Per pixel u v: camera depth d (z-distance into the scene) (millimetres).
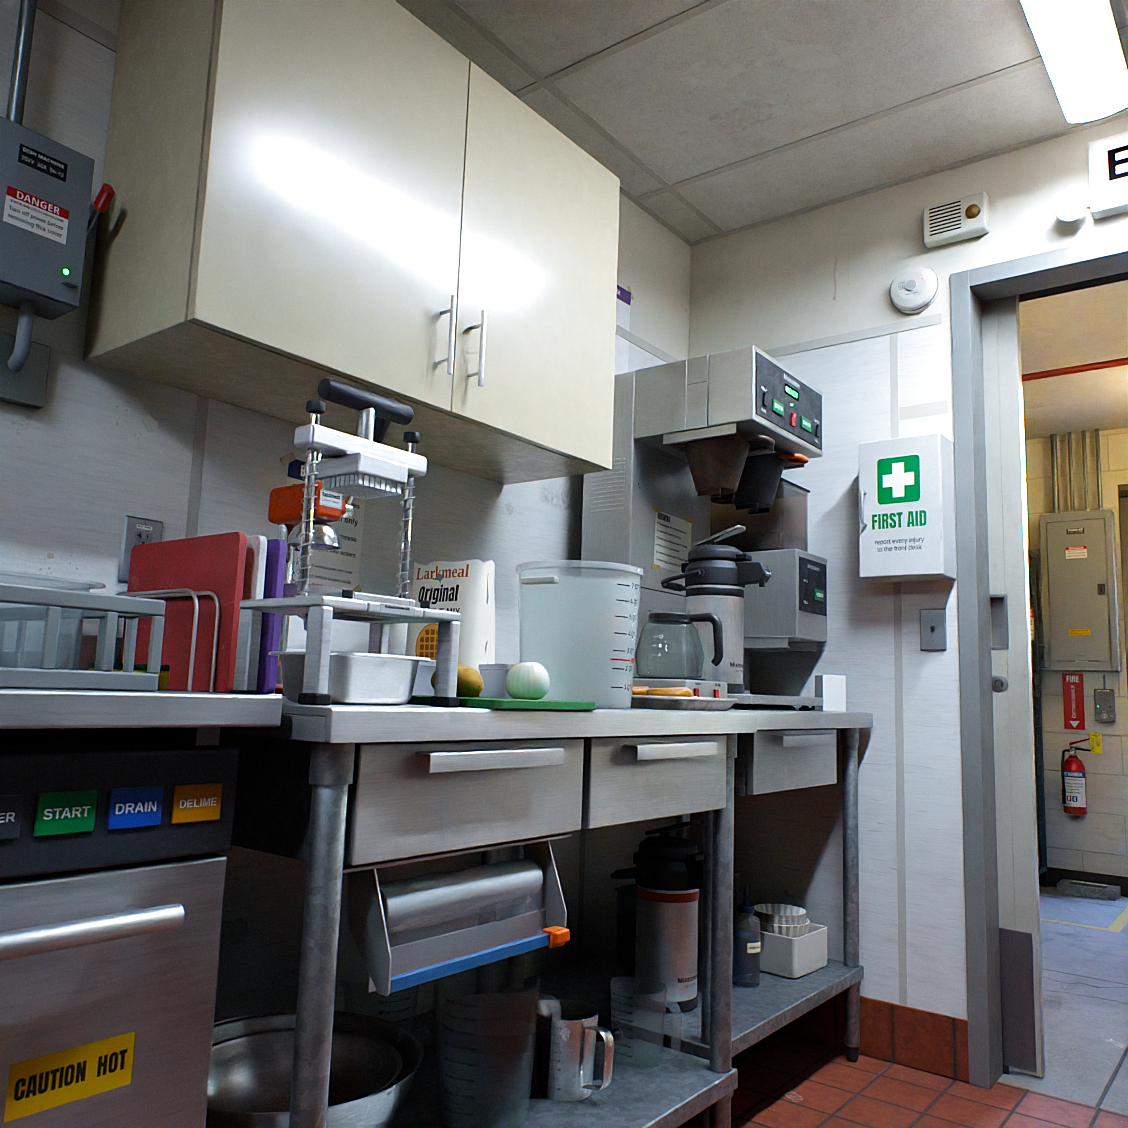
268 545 1418
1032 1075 2431
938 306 2675
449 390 1768
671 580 2339
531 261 1988
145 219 1483
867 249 2829
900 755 2576
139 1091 964
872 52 2238
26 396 1461
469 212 1841
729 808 1834
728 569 2298
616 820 1529
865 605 2691
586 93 2428
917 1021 2455
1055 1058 2555
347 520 1975
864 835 2609
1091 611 4996
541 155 2037
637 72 2340
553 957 2429
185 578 1422
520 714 1310
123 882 963
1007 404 2653
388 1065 1491
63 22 1562
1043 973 3375
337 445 1216
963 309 2621
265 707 1056
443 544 2199
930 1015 2438
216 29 1428
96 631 1550
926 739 2541
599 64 2315
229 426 1768
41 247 1426
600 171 2215
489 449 2035
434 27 2206
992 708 2558
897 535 2534
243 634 1192
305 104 1539
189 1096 1006
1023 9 2083
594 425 2136
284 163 1499
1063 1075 2438
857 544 2729
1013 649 2561
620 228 2881
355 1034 1566
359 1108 1287
